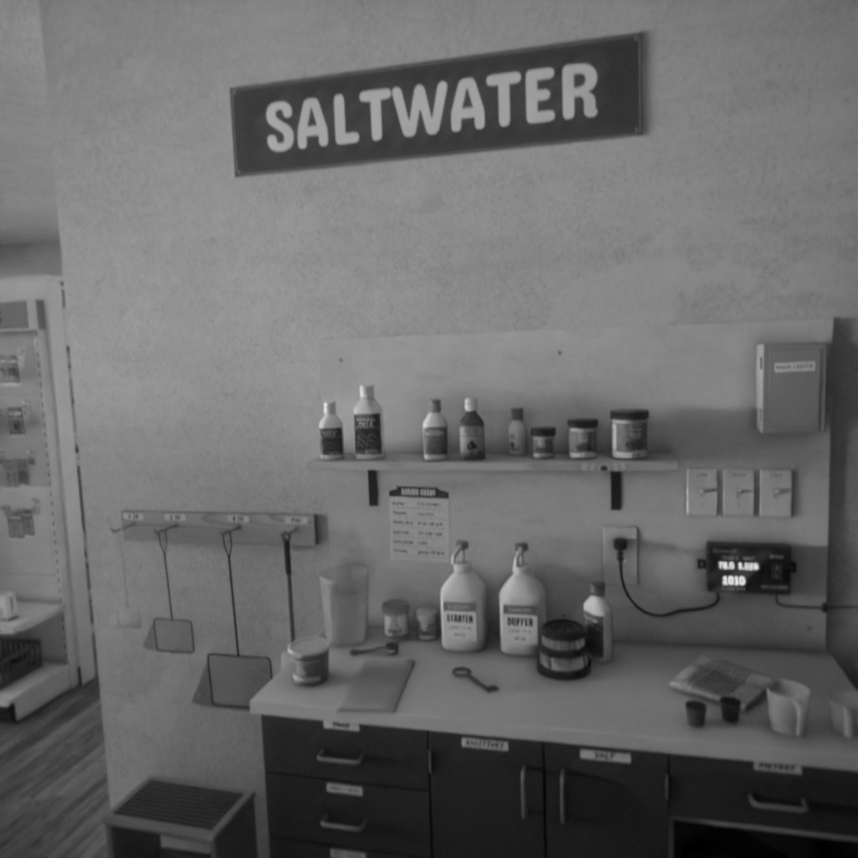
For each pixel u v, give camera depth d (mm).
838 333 1724
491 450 1942
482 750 1553
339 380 2023
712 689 1582
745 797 1430
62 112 2155
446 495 1986
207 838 1951
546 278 1872
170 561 2241
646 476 1853
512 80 1831
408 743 1593
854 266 1700
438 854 1606
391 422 2001
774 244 1736
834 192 1693
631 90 1767
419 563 2028
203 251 2096
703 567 1842
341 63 1937
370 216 1966
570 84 1799
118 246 2160
